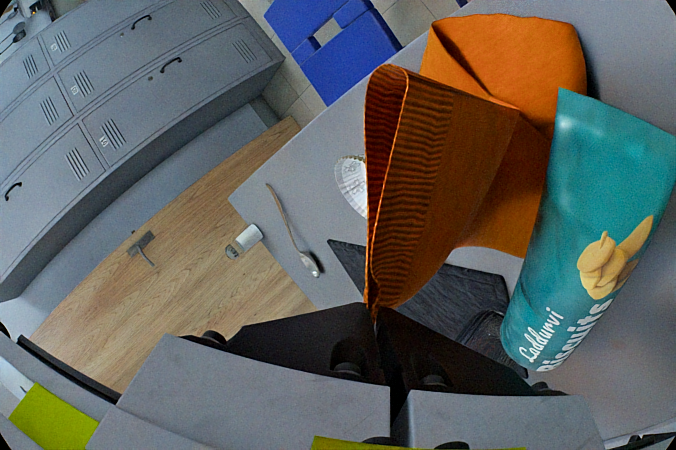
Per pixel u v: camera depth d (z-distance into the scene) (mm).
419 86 101
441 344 91
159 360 53
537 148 163
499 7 137
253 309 1686
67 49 1048
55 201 1039
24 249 960
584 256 120
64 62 1046
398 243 124
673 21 69
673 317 149
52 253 1275
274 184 510
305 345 75
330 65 661
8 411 1045
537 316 168
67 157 1069
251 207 678
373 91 115
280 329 81
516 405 56
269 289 1730
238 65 1413
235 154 1683
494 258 271
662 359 170
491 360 83
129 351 1383
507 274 271
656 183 98
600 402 263
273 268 1746
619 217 105
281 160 439
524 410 55
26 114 966
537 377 332
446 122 114
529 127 161
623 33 96
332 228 466
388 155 123
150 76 1234
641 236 100
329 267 578
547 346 177
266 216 644
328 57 648
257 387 53
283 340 75
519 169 188
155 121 1246
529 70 140
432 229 129
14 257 930
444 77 182
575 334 158
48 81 1013
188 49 1318
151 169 1612
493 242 222
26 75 951
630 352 199
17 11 1109
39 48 972
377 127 119
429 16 898
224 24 1389
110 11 1136
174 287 1516
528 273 166
